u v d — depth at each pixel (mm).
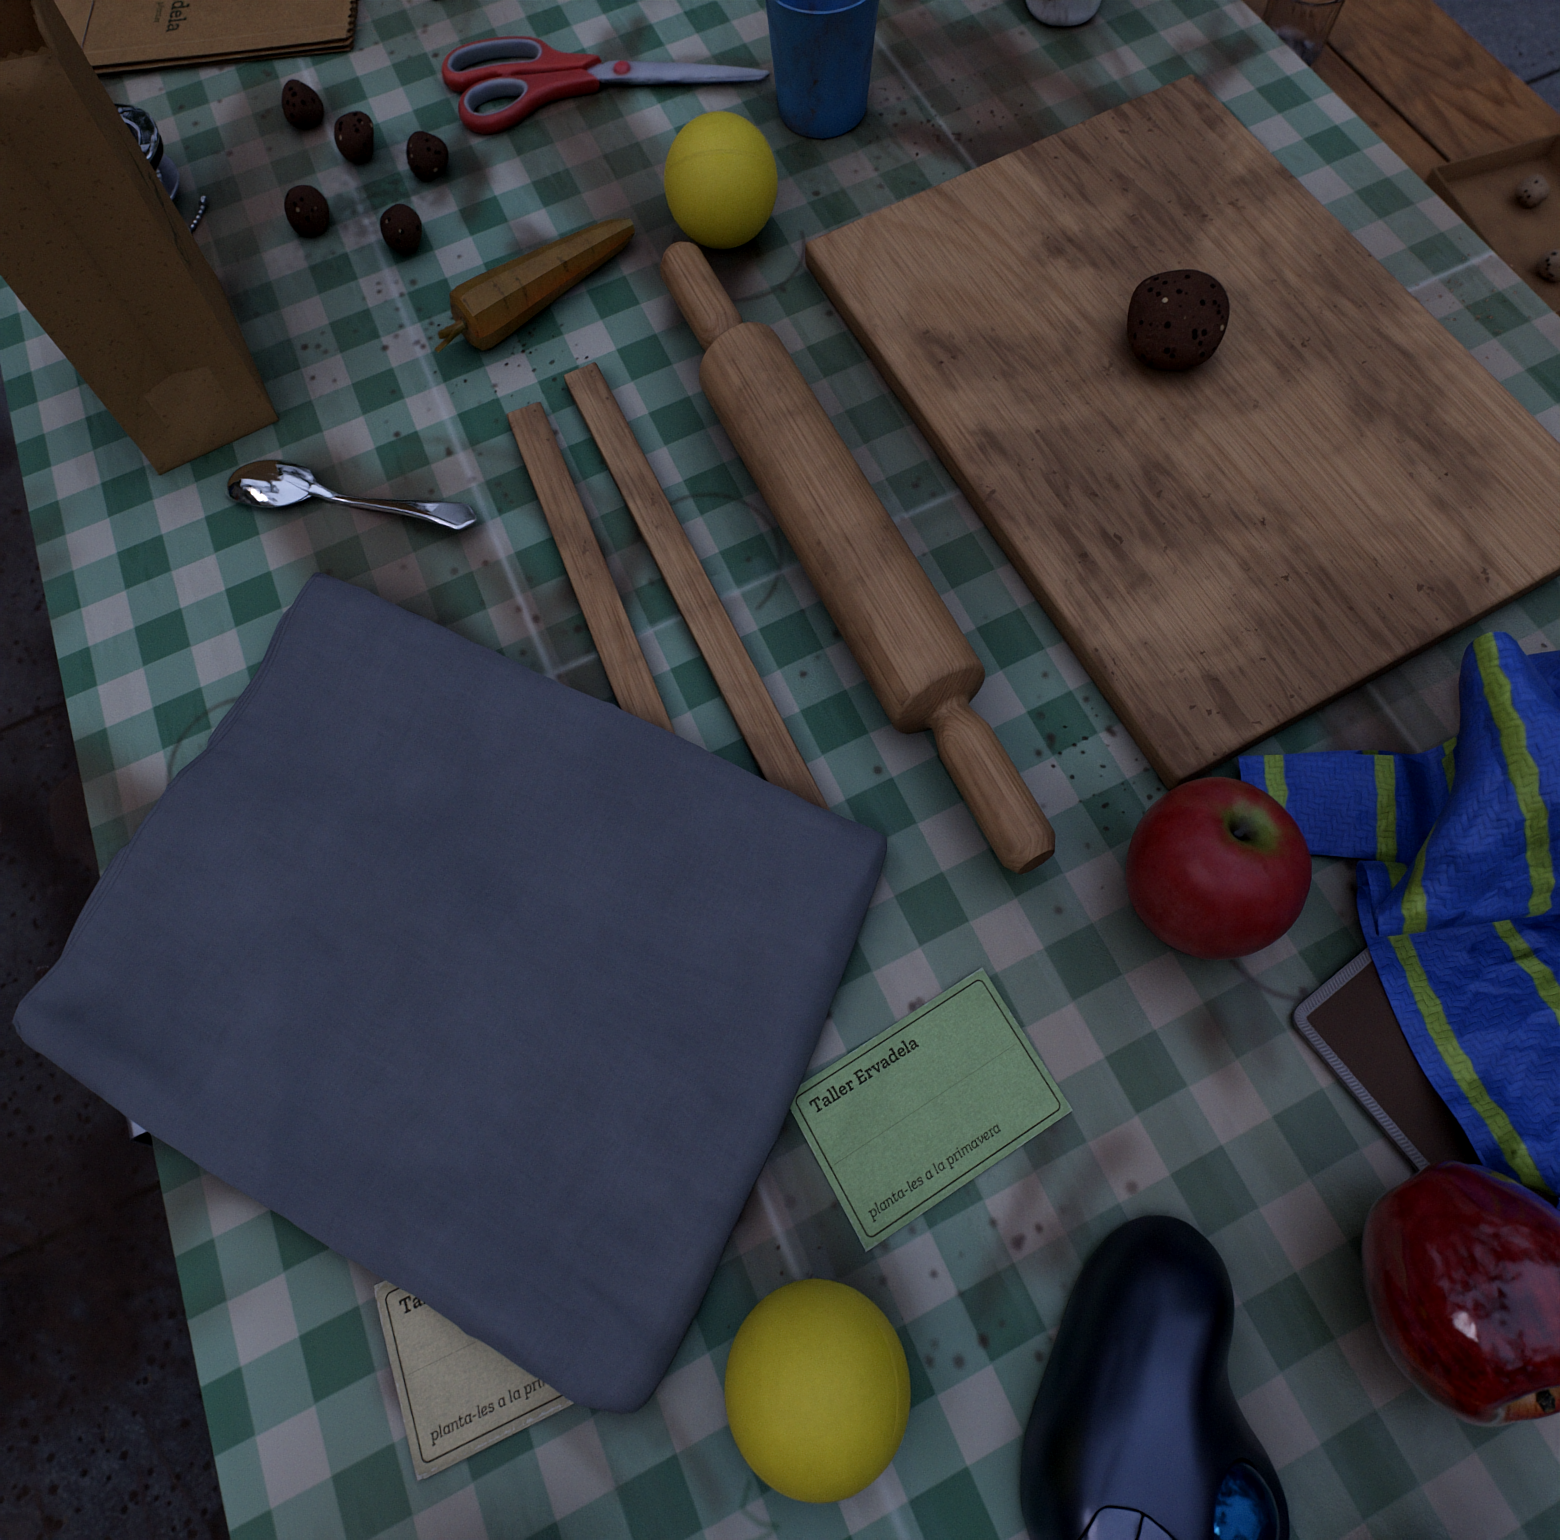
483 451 596
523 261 612
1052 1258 425
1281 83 683
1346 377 568
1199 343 552
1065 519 541
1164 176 632
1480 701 411
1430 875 418
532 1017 458
